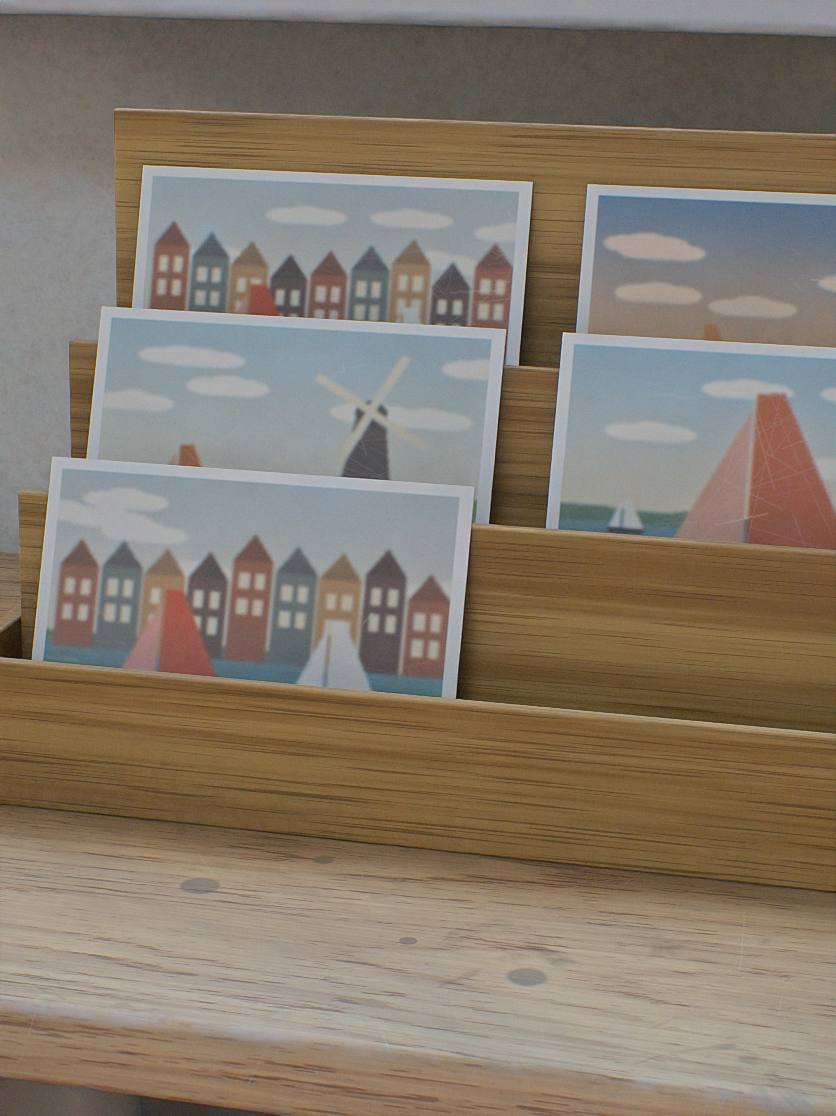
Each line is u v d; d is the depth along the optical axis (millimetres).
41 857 686
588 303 784
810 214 768
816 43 912
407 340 764
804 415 735
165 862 685
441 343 761
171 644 738
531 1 835
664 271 778
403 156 798
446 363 760
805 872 673
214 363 777
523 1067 562
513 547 720
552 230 792
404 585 723
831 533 730
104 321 787
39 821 715
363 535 728
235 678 732
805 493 733
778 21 817
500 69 943
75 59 983
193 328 780
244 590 734
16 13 886
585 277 784
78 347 790
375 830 701
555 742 681
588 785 682
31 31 984
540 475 764
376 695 691
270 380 772
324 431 767
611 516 745
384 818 700
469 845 696
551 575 720
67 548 748
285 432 770
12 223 1008
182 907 652
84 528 747
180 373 779
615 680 724
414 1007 592
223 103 973
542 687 730
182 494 741
